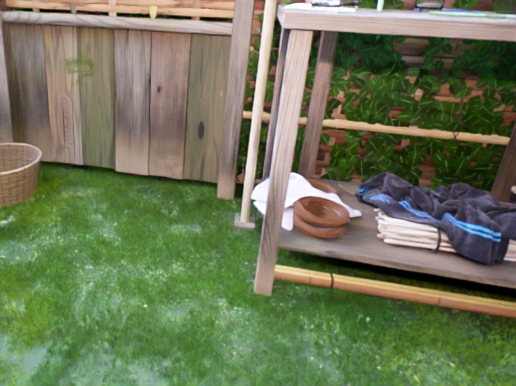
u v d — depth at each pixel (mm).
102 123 1664
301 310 1043
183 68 1501
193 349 913
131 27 1454
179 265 1198
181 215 1457
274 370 869
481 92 1400
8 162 1671
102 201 1533
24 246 1260
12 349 905
